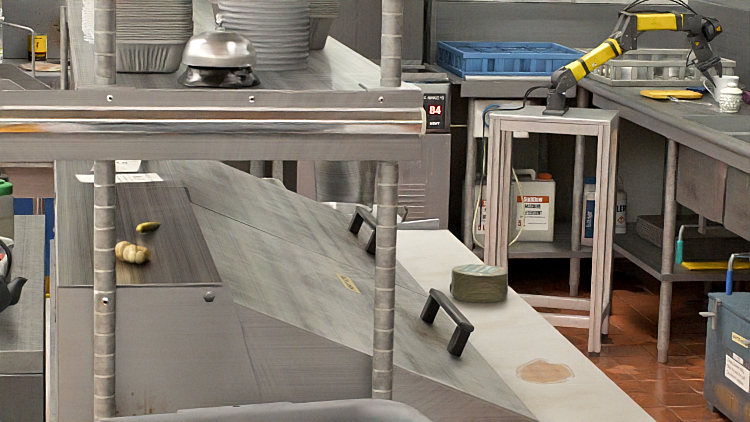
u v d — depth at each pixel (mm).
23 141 2142
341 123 2179
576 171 7439
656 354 6644
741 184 5758
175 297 2260
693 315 7253
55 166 3120
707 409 5965
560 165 8125
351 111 2186
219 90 2175
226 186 3325
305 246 3011
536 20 7963
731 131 6385
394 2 2204
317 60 2539
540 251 7465
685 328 7039
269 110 2171
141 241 2507
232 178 3475
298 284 2614
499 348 2848
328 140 2201
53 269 3408
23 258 3690
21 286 3201
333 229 3376
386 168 2239
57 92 2138
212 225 2808
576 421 2475
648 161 8190
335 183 4114
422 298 3001
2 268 3288
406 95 2208
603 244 6495
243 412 1944
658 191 8222
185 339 2272
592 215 7563
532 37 7973
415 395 2341
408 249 3581
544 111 6546
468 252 3568
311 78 2316
